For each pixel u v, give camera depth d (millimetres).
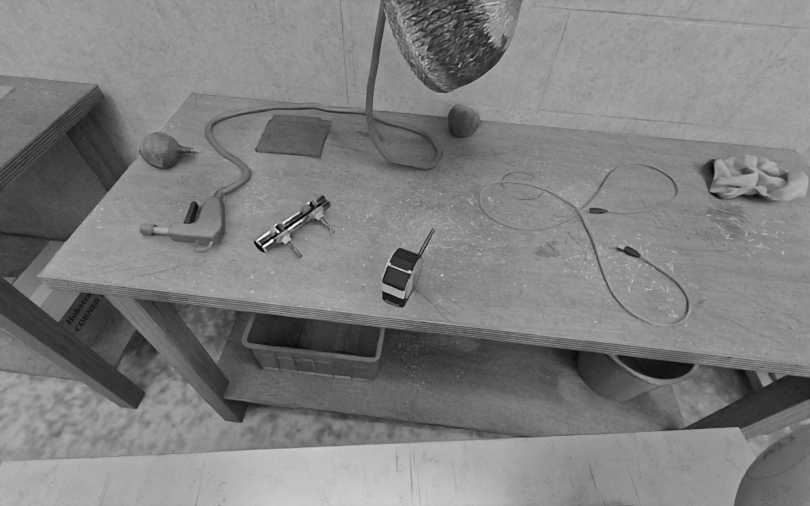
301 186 829
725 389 1513
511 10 518
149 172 839
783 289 707
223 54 980
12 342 1296
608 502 551
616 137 980
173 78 1044
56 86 1033
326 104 1053
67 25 967
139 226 745
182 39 963
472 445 590
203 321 1613
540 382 1276
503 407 1222
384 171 869
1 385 1426
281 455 573
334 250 726
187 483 547
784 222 814
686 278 715
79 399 1406
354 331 1357
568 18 839
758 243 774
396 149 919
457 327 644
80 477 547
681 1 794
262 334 1266
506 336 649
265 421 1382
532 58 908
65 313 1191
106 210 767
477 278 698
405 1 504
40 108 969
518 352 1338
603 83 933
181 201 790
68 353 1084
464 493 551
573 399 1246
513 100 989
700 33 833
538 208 813
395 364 1296
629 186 867
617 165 911
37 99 993
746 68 875
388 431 1376
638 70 903
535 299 675
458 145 936
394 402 1220
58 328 1045
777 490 233
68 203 1481
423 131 943
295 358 1181
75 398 1408
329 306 652
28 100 989
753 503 244
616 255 742
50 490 536
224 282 674
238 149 898
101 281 667
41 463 556
